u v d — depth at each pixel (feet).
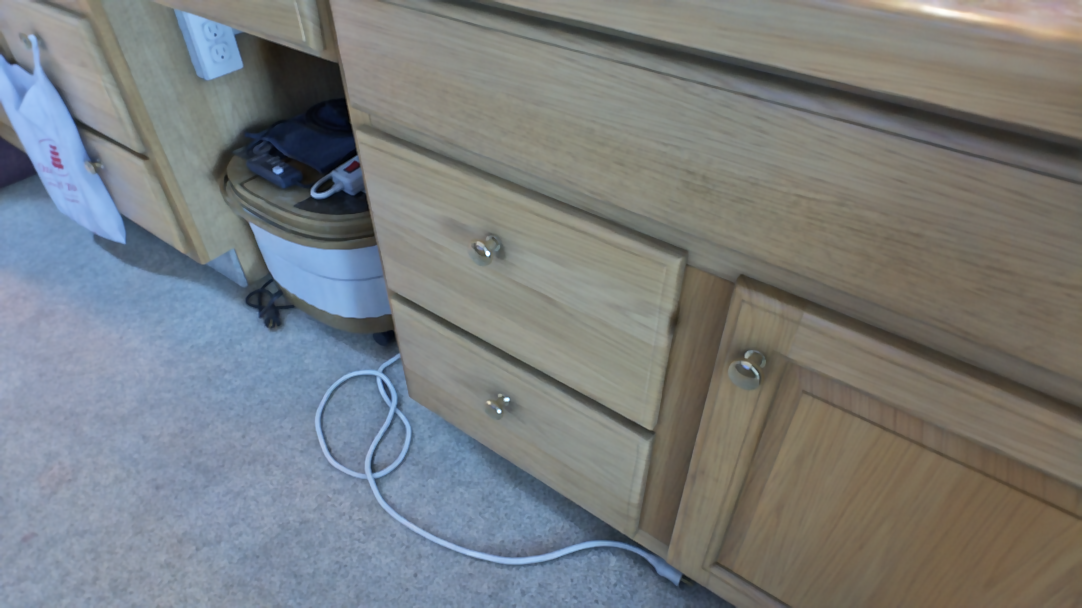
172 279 4.814
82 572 3.130
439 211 2.315
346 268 3.729
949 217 1.292
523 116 1.830
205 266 4.930
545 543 3.234
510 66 1.761
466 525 3.310
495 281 2.340
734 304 1.753
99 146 4.149
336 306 3.987
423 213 2.381
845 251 1.466
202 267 4.920
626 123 1.635
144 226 4.482
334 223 3.505
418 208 2.383
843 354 1.617
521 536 3.263
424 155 2.236
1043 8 1.109
